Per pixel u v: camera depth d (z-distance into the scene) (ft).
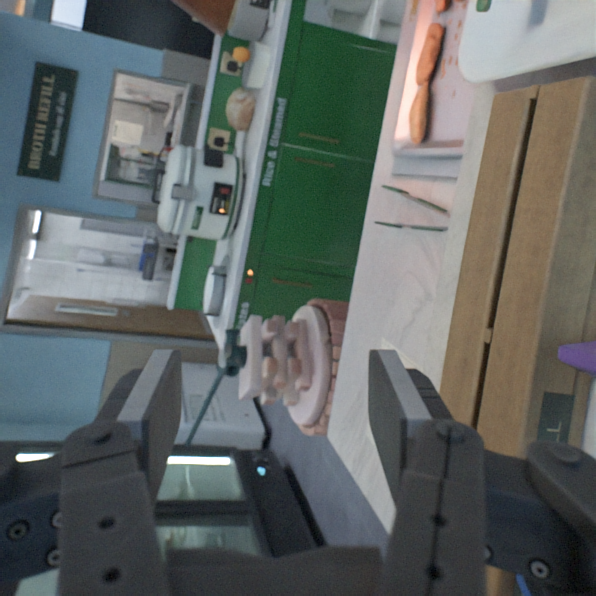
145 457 0.374
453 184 2.346
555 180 0.755
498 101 0.906
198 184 6.664
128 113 27.257
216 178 6.753
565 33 0.868
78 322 15.742
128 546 0.240
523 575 0.327
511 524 0.325
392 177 2.915
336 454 9.258
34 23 14.769
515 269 0.799
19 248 15.146
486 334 0.836
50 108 14.903
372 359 0.476
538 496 0.323
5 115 14.724
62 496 0.271
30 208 14.937
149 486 0.379
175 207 6.635
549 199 0.759
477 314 0.864
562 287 0.746
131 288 26.684
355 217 6.912
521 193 0.814
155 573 0.226
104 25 16.322
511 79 1.043
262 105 6.716
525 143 0.842
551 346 0.747
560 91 0.777
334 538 8.855
